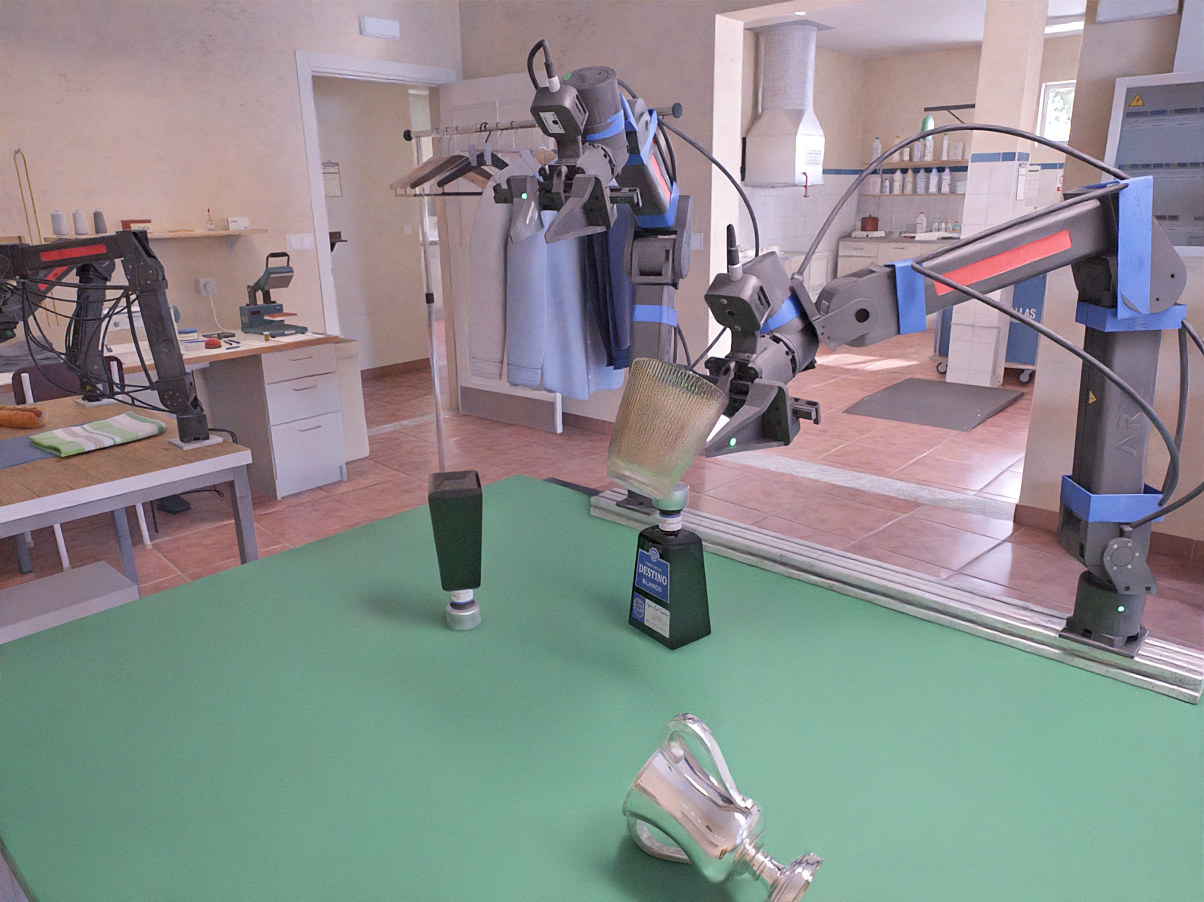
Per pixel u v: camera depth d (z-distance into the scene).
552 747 0.780
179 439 1.885
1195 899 0.602
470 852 0.657
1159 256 0.743
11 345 3.616
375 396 6.235
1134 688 0.857
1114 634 0.865
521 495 1.440
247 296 4.452
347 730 0.810
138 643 0.977
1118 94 2.979
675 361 1.265
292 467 4.114
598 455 4.731
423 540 1.257
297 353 4.026
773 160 7.495
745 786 0.725
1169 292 0.752
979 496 4.005
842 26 7.334
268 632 0.997
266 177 4.415
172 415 4.230
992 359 6.010
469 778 0.740
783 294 0.785
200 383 4.348
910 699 0.845
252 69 4.262
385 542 1.252
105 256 1.731
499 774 0.745
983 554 3.372
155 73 3.932
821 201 8.978
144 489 1.703
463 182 5.162
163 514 3.945
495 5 4.926
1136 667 0.856
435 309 9.968
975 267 0.770
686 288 4.511
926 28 7.488
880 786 0.722
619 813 0.695
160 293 1.778
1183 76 2.850
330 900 0.614
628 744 0.783
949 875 0.627
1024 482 3.612
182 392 1.834
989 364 6.032
